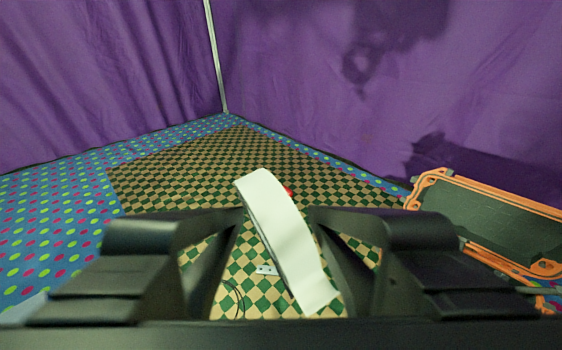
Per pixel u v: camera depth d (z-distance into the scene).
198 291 0.076
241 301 0.388
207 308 0.076
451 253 0.051
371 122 0.651
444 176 0.390
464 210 0.414
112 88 0.852
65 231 0.534
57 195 0.652
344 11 0.560
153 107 0.997
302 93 0.780
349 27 0.573
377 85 0.595
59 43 0.714
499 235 0.391
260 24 0.795
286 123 0.944
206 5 0.930
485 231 0.405
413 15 0.466
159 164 0.787
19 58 0.668
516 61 0.384
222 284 0.414
